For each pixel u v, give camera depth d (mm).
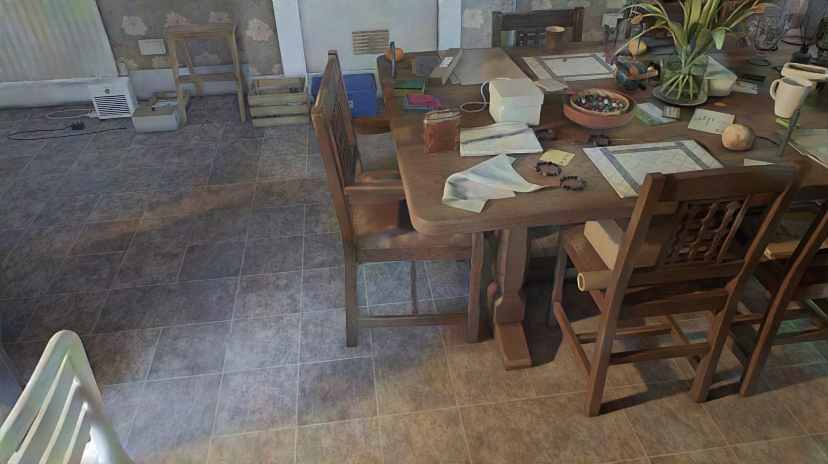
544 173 1525
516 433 1759
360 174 2178
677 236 1434
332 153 1608
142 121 3459
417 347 2049
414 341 2073
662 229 1603
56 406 687
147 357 2032
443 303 2232
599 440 1735
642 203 1333
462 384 1913
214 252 2518
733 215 1414
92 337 2115
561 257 1932
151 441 1757
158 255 2507
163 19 3649
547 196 1453
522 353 1961
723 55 2263
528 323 2137
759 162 1572
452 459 1691
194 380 1945
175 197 2889
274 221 2704
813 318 1998
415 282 2152
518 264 1880
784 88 1753
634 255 1446
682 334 1910
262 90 3676
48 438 668
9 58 3599
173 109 3507
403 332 2110
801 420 1780
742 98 1925
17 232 2665
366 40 3637
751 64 2177
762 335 1731
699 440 1729
